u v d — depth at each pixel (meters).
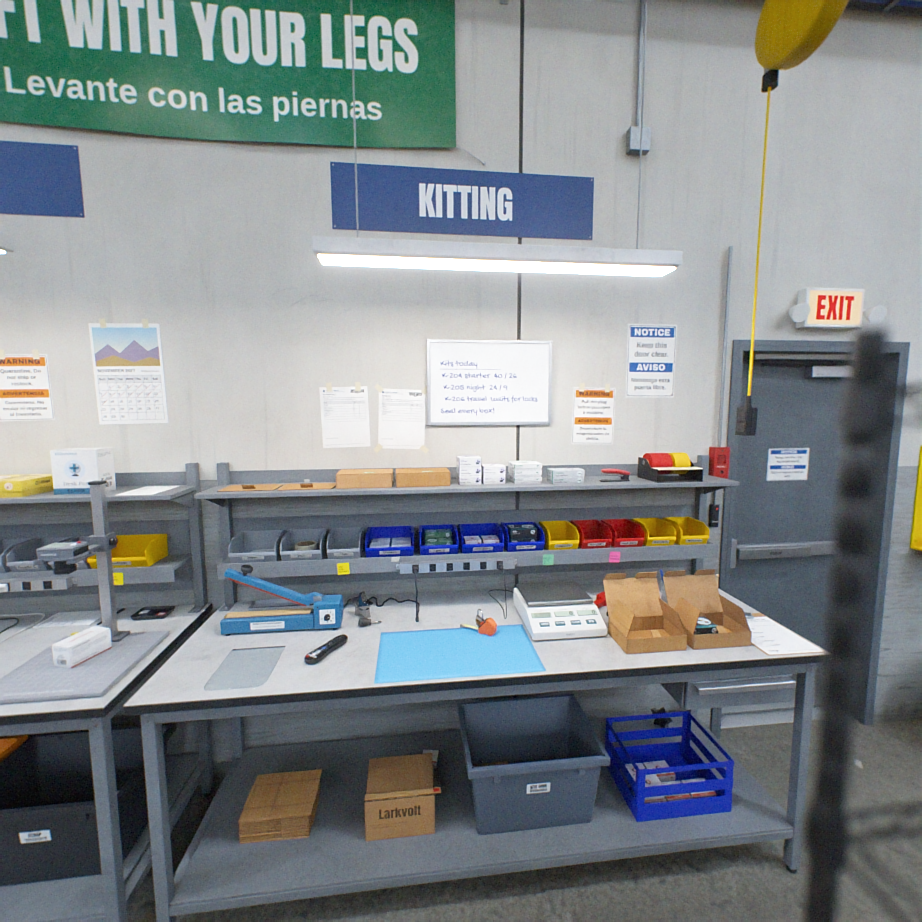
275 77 1.889
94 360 1.934
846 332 2.337
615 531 2.116
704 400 2.284
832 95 2.196
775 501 2.564
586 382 2.202
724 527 2.358
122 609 2.016
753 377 2.469
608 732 2.021
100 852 1.435
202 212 1.925
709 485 2.051
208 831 1.736
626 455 2.266
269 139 1.907
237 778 1.984
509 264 1.519
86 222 1.878
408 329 2.076
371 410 2.094
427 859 1.624
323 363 2.047
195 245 1.935
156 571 1.869
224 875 1.572
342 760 2.082
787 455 2.542
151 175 1.888
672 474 2.297
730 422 2.300
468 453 2.170
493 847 1.667
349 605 2.064
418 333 2.083
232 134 1.892
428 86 1.964
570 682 1.569
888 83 2.223
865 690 2.583
